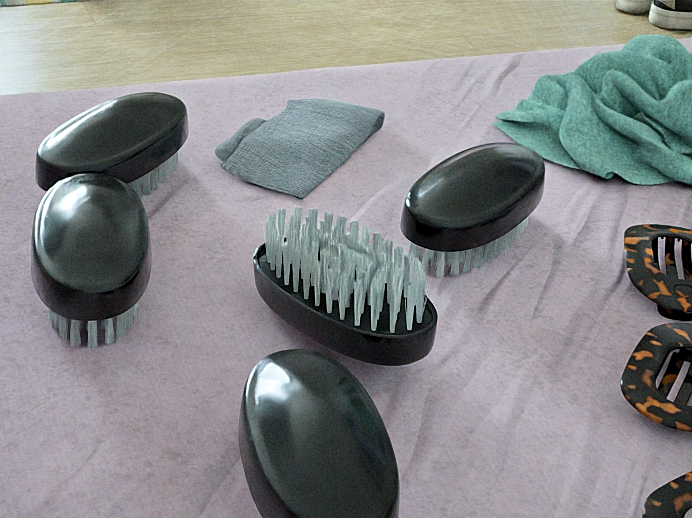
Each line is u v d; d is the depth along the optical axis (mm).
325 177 848
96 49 2447
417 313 640
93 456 592
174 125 807
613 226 818
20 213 779
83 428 608
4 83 2280
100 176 735
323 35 2598
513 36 2673
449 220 725
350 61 2488
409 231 737
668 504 568
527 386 662
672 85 910
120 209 691
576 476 603
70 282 638
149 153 783
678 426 622
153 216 789
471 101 977
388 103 965
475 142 916
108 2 2672
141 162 778
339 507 509
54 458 588
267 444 541
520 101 950
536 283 754
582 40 2682
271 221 698
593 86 934
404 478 594
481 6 2820
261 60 2460
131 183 810
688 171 864
